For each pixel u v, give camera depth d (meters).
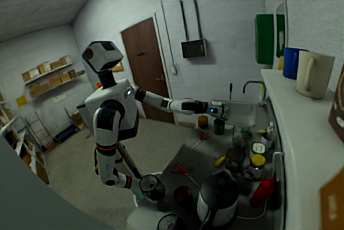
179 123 2.562
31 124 2.258
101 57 0.430
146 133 2.542
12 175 0.055
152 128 2.665
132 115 0.606
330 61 0.116
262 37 0.826
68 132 2.934
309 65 0.136
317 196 0.052
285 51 0.260
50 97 2.707
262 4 0.887
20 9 0.854
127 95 0.591
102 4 1.845
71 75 2.993
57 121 2.976
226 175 0.371
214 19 1.261
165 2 1.390
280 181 0.393
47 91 2.599
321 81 0.143
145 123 2.900
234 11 1.093
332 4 0.102
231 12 1.117
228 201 0.276
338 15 0.098
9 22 0.889
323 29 0.170
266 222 0.316
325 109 0.132
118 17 1.878
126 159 0.870
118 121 0.434
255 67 1.332
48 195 0.101
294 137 0.112
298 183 0.070
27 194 0.061
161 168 1.715
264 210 0.355
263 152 0.538
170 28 1.599
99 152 0.446
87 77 3.681
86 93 3.751
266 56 0.893
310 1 0.182
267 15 0.699
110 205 1.262
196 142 0.811
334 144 0.079
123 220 1.091
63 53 2.783
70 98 3.280
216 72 1.645
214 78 1.708
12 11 0.748
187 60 1.766
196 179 0.577
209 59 1.594
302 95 0.187
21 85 1.887
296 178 0.074
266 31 0.779
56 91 2.838
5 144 0.068
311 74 0.139
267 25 0.747
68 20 2.419
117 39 2.193
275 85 0.251
